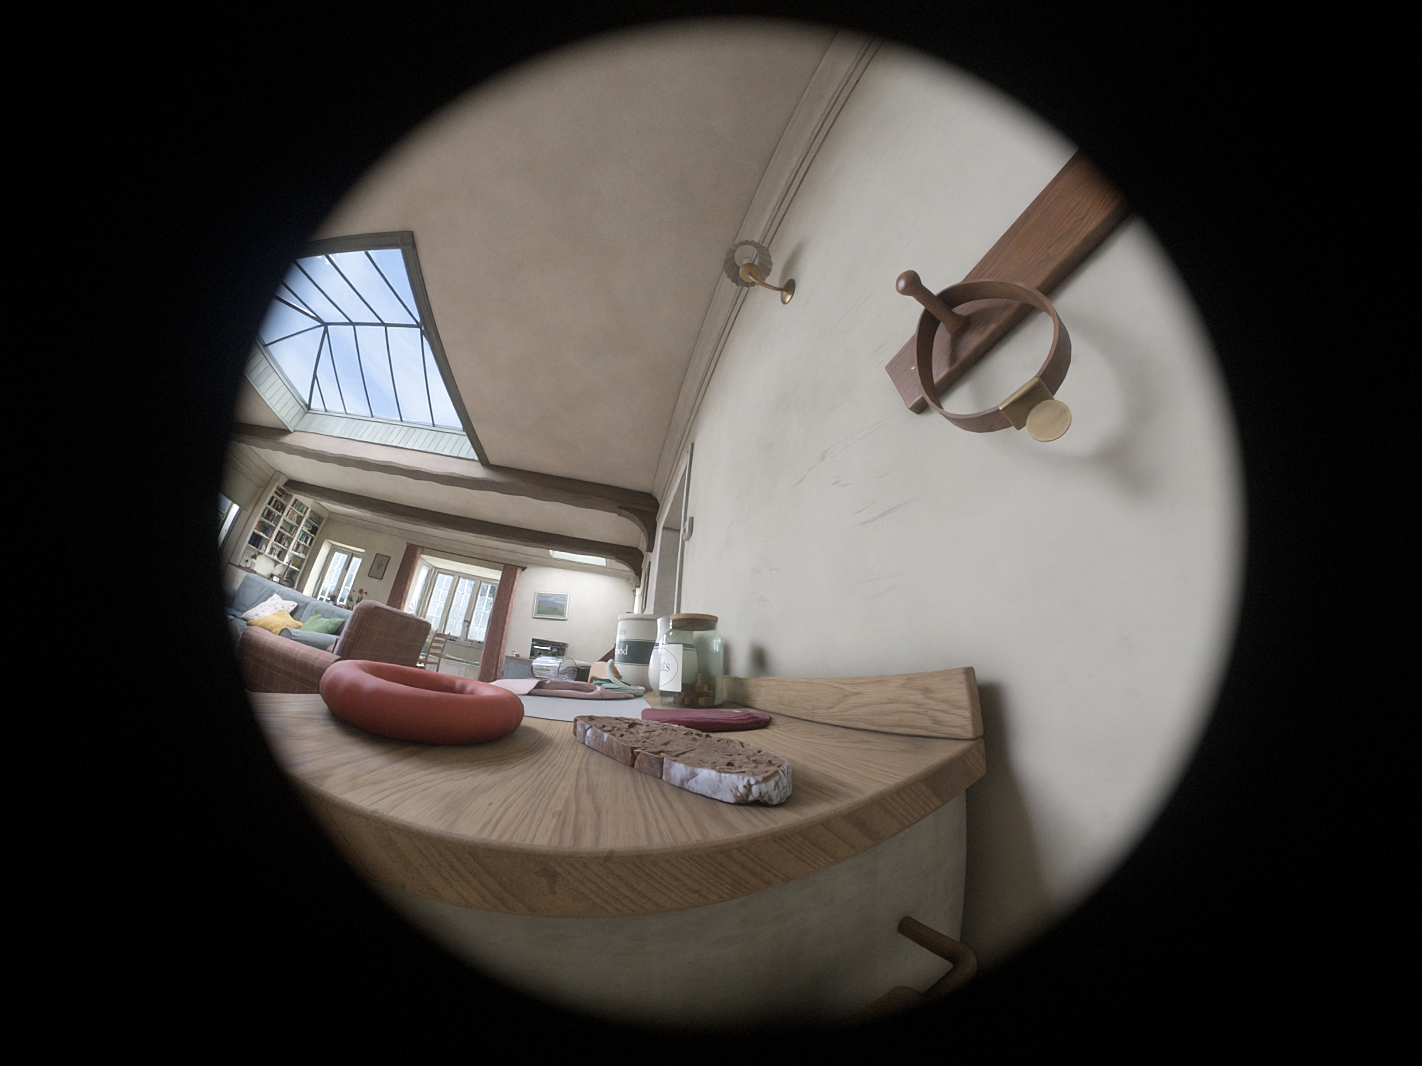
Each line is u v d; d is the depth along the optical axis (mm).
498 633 4110
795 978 51
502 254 995
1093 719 86
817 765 145
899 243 282
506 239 931
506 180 675
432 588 4566
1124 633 84
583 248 1076
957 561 205
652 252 1148
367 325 1436
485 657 3908
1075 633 111
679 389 1985
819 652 348
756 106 556
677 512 2212
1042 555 141
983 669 163
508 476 2619
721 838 73
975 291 155
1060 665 115
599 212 929
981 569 183
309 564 2731
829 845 79
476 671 4026
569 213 903
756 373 788
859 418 351
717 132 658
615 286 1292
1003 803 112
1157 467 75
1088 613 106
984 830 113
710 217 1008
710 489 1053
